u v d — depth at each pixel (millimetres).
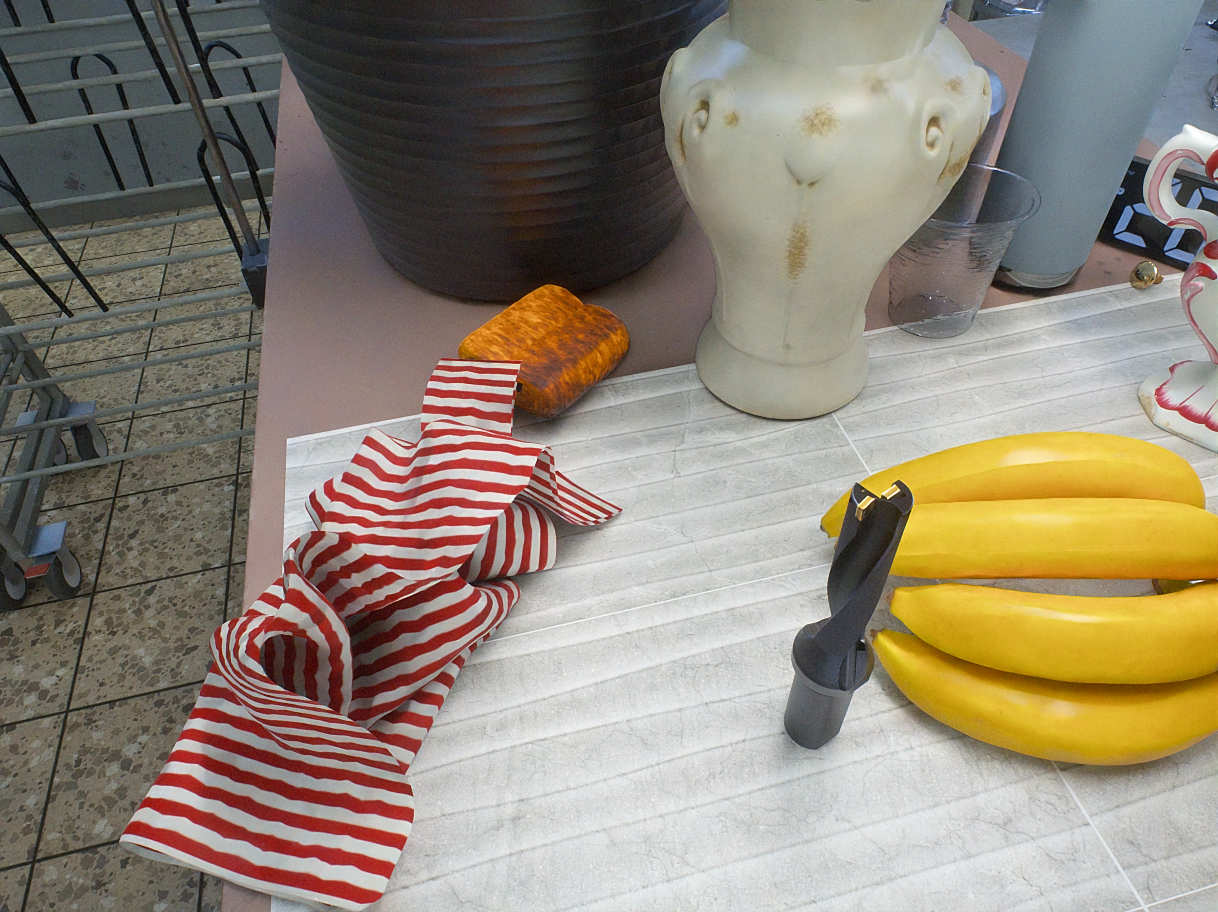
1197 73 919
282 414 537
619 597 429
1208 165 423
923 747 370
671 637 412
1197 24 1015
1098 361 544
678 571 439
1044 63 508
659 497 475
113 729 1391
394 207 559
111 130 2380
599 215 555
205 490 1758
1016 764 363
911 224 411
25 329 1211
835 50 361
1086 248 575
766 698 388
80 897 1212
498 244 557
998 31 1019
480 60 450
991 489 375
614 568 442
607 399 534
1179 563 342
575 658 406
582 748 374
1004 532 348
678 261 643
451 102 472
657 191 575
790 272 433
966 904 326
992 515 352
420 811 357
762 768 366
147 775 1335
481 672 402
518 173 511
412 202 544
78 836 1272
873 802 354
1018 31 1017
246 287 676
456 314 605
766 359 493
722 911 327
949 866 336
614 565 443
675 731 378
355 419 531
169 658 1481
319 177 754
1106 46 476
